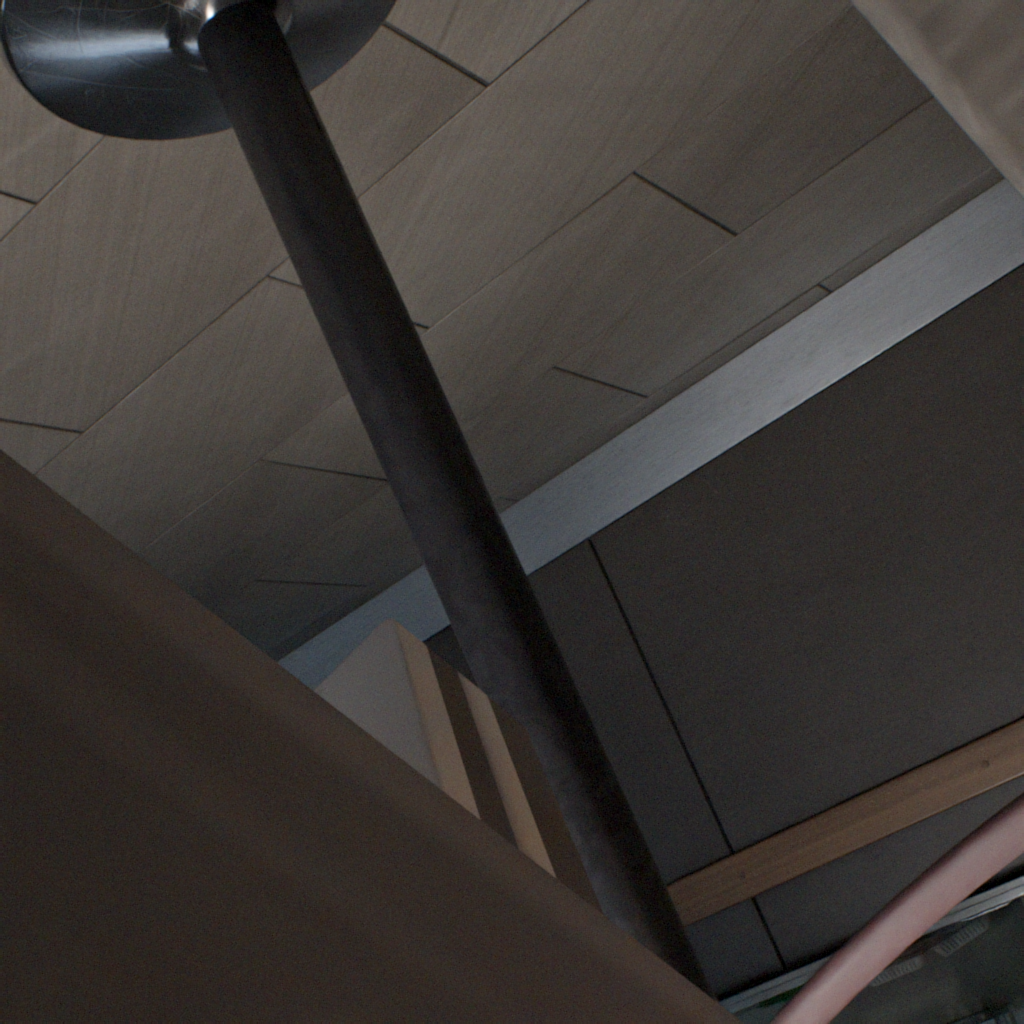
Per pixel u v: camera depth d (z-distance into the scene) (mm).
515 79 1434
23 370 1559
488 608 1038
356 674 105
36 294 1443
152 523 2048
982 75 164
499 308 1870
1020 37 159
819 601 2320
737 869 2417
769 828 2400
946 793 2236
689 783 2462
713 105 1626
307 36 1190
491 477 2419
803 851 2358
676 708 2460
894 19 146
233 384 1772
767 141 1752
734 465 2367
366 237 1086
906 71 1731
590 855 1015
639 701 2492
